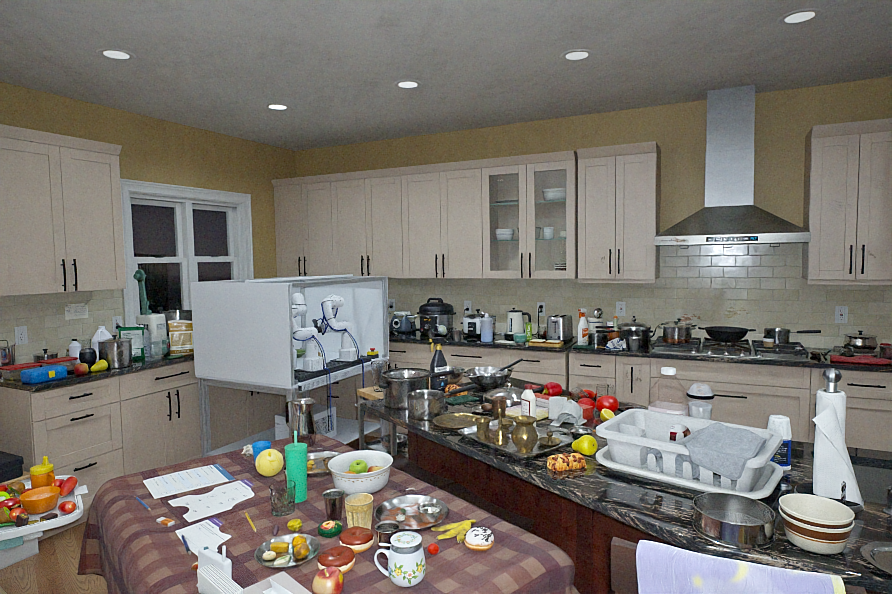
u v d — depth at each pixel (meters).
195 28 2.697
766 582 0.973
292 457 1.909
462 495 2.276
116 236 3.774
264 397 4.649
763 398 3.534
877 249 3.452
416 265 4.893
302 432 2.465
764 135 3.950
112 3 2.423
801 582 0.958
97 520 2.011
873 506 1.476
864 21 2.737
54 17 2.552
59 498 2.012
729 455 1.510
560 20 2.671
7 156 3.200
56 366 3.261
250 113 4.285
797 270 3.913
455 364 4.468
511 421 2.166
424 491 1.995
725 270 4.112
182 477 2.157
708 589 1.013
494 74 3.452
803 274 3.811
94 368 3.433
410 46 2.971
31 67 3.201
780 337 3.769
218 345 3.783
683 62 3.287
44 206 3.378
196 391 4.036
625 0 2.470
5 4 2.416
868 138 3.427
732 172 3.823
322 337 4.803
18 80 3.426
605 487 1.622
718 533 1.297
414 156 5.191
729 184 3.836
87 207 3.607
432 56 3.125
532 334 4.716
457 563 1.531
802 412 3.437
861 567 1.193
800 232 3.470
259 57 3.099
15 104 3.515
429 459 2.635
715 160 3.864
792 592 0.957
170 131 4.499
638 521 1.431
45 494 1.965
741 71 3.468
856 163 3.461
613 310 4.486
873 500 1.823
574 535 1.939
